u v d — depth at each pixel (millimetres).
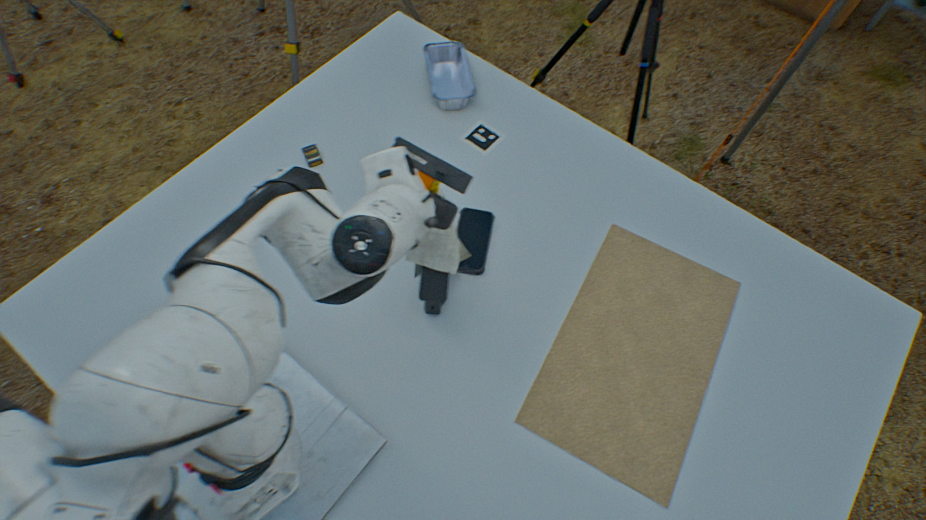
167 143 2283
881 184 2351
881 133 2502
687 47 2735
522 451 1017
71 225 2068
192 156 2256
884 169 2394
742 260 1247
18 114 2325
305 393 1038
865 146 2457
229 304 448
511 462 1007
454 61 1518
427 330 1128
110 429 343
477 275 1196
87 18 2641
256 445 644
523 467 1003
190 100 2408
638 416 1057
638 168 1367
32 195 2126
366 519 949
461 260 1186
